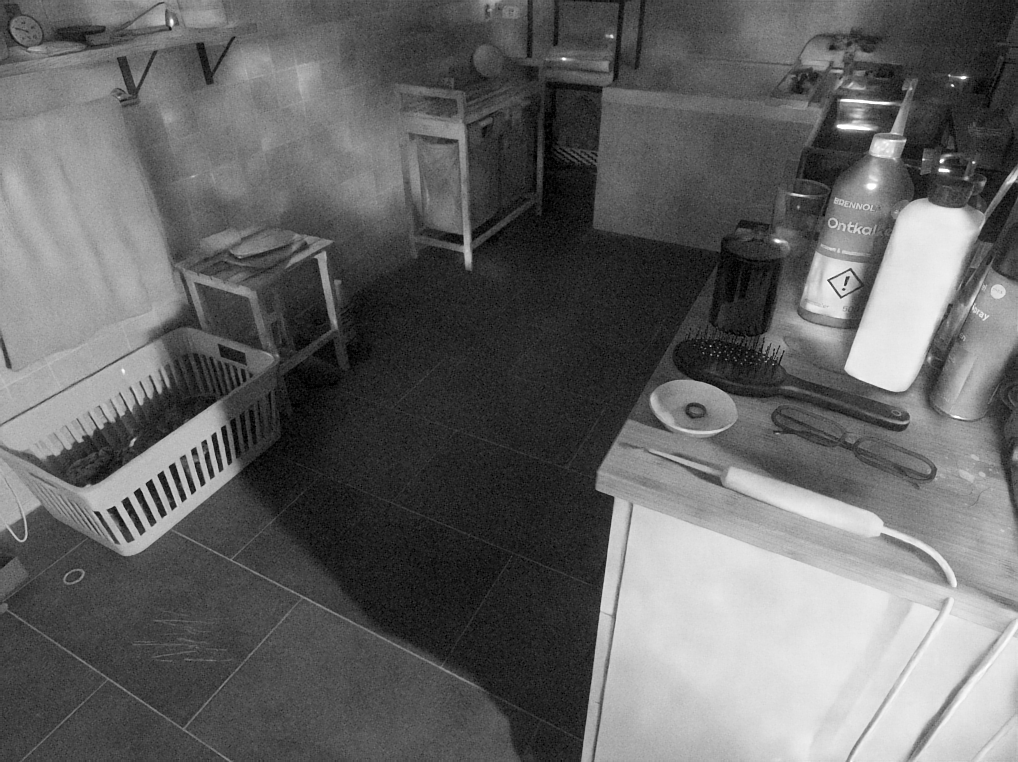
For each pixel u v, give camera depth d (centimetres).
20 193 138.4
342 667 133.0
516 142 296.2
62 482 139.2
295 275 232.2
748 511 54.3
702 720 72.0
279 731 122.6
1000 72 139.3
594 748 87.4
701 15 330.5
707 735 73.1
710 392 65.2
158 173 175.5
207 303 201.3
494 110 263.9
